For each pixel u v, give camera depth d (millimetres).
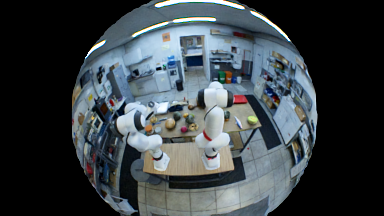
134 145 475
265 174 1301
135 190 1267
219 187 1367
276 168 1285
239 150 1853
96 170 749
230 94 516
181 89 3605
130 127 439
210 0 316
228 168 846
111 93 2274
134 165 1210
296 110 1168
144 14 516
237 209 907
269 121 2253
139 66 3264
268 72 2251
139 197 1157
